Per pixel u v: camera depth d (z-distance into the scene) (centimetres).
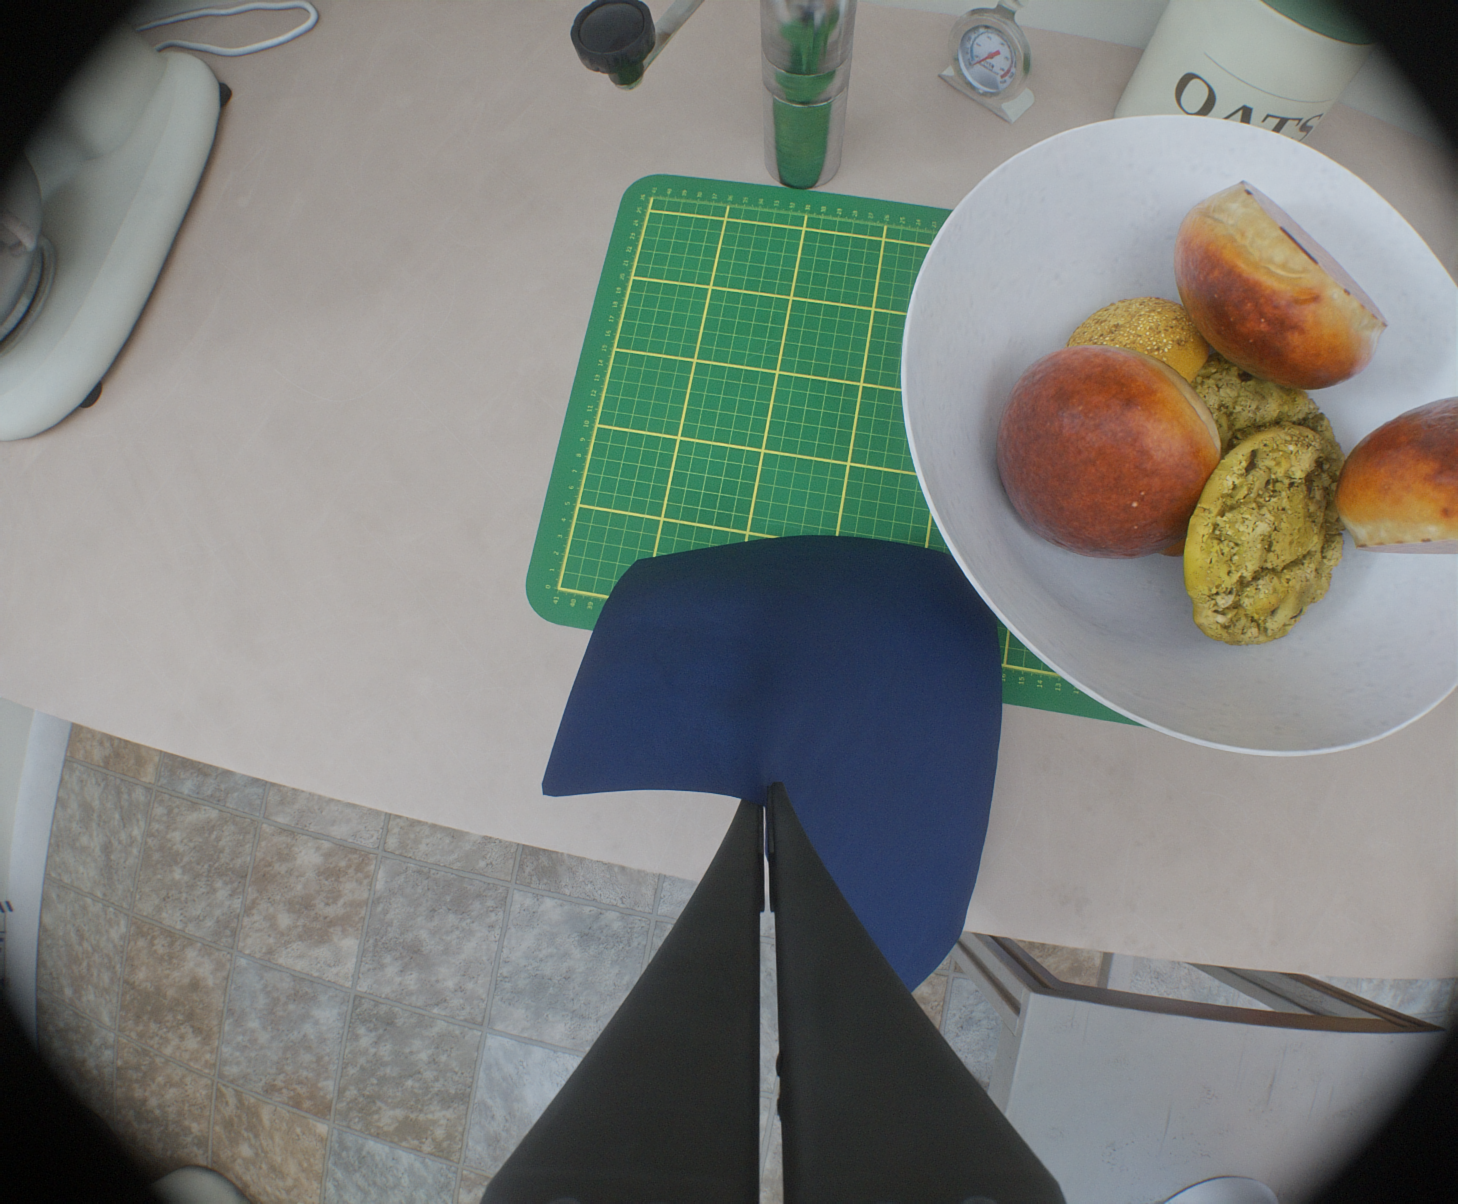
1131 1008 49.9
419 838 126.7
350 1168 115.6
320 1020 121.1
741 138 46.7
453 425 43.7
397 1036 120.1
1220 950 35.7
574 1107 8.3
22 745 123.6
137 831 129.3
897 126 46.3
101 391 45.8
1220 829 36.9
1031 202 32.5
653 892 123.1
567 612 40.8
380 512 42.8
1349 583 32.0
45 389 42.7
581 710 20.6
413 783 39.6
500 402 43.8
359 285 46.0
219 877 126.9
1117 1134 48.0
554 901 123.6
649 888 123.3
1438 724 37.2
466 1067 118.7
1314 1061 47.9
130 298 44.7
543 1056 118.5
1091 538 32.1
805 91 37.7
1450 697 37.4
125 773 131.6
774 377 42.9
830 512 41.1
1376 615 30.1
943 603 33.2
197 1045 120.8
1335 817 36.6
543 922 123.0
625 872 124.0
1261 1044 48.6
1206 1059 48.7
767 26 34.9
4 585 43.5
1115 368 29.0
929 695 29.5
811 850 15.3
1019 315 36.0
